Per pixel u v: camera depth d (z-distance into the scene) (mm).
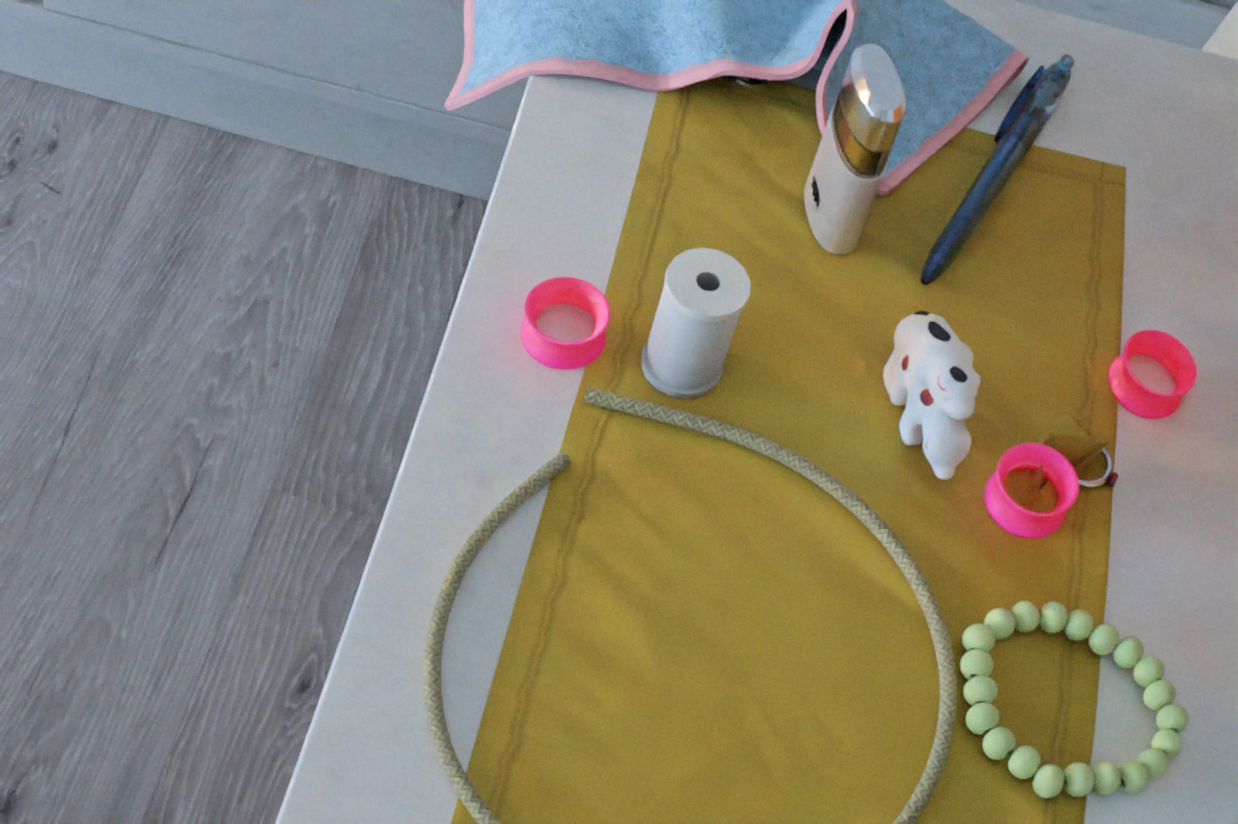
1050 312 672
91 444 1476
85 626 1366
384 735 556
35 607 1375
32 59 1717
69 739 1303
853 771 548
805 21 739
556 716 561
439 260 1614
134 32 1630
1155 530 609
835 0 727
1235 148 732
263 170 1675
